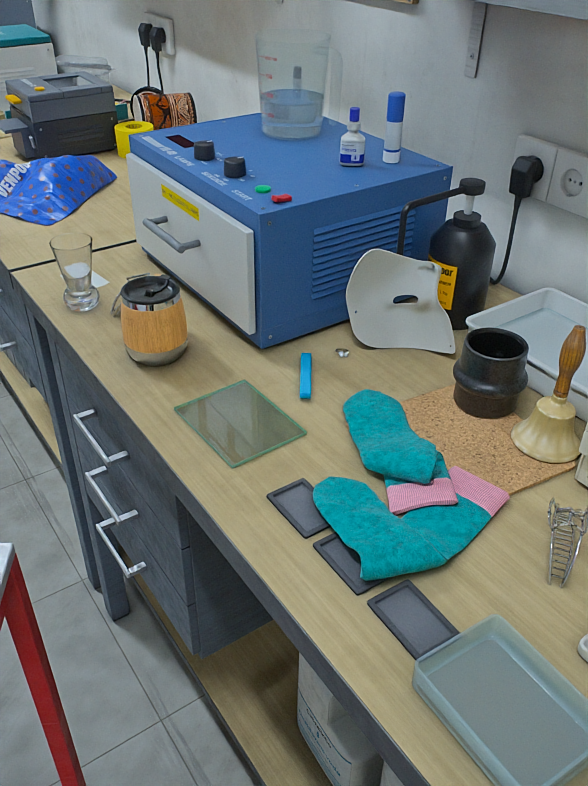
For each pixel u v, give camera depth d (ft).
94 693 5.239
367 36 4.366
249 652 4.769
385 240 3.539
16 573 2.732
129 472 3.740
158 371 3.321
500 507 2.600
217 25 5.691
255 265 3.221
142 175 3.830
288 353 3.456
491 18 3.614
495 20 3.598
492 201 3.977
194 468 2.787
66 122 5.550
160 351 3.270
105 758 4.863
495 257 4.088
